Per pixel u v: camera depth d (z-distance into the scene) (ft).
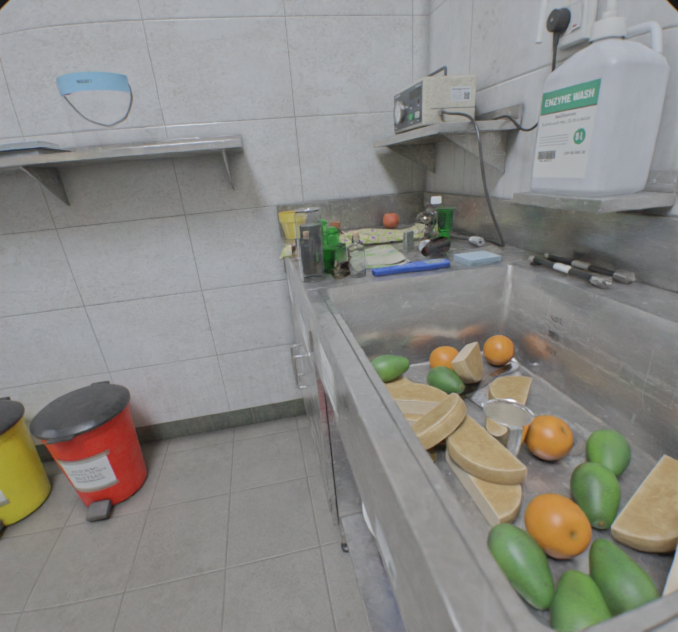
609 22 1.797
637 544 1.368
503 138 3.148
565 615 1.090
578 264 2.442
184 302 4.776
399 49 4.167
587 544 1.318
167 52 3.732
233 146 3.489
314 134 4.331
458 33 3.613
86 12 3.463
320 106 4.228
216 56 3.835
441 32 3.905
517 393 2.252
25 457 4.255
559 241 2.726
